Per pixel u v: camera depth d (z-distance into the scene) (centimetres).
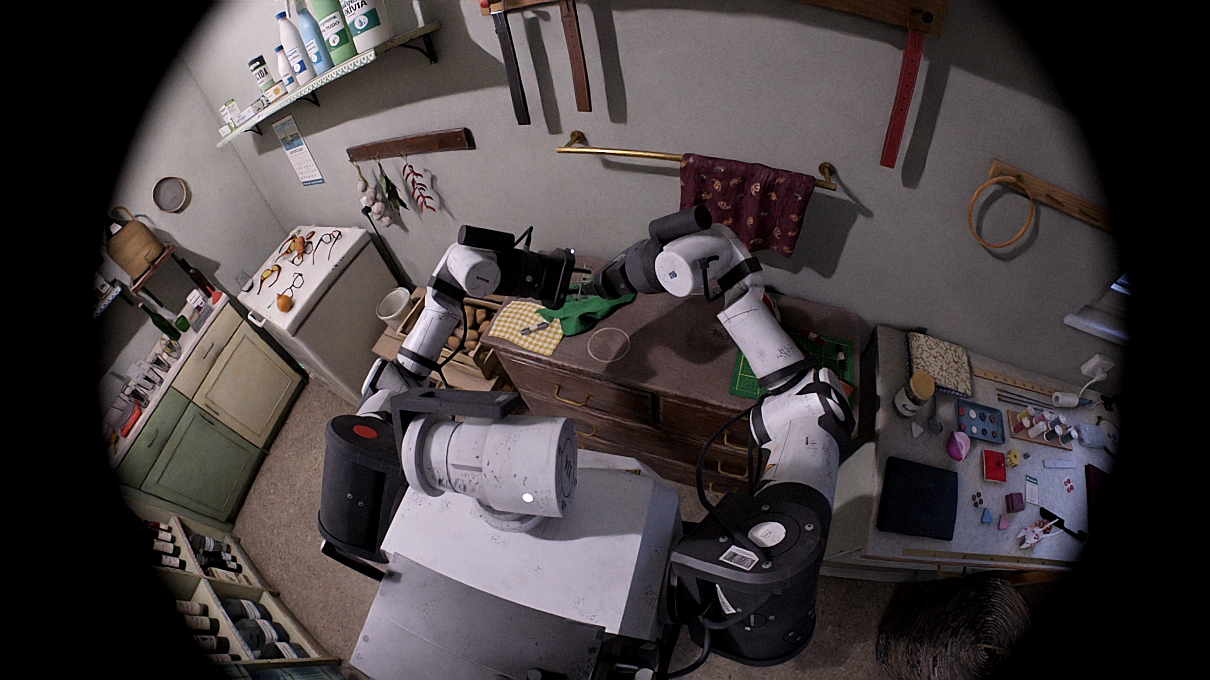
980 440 66.5
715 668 100.2
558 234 115.2
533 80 75.7
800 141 66.5
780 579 21.2
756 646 23.9
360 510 33.0
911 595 98.4
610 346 95.0
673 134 77.1
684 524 121.5
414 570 25.6
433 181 113.7
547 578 25.6
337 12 51.3
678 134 76.6
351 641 107.5
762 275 52.2
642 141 81.2
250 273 172.1
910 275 77.3
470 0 60.1
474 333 143.4
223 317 133.1
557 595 24.6
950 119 45.4
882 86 48.7
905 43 37.6
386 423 45.2
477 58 73.5
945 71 39.3
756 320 49.5
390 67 79.4
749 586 22.1
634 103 73.9
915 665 61.2
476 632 22.0
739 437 92.8
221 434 134.9
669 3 52.8
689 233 51.6
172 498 100.9
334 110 97.2
